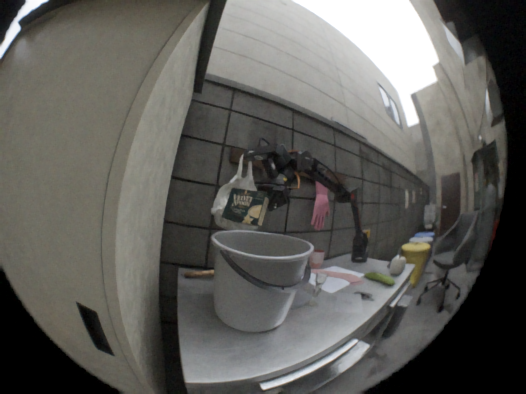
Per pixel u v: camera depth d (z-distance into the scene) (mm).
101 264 120
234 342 193
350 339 161
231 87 874
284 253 463
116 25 187
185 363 102
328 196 948
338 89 2240
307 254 293
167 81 245
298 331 227
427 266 946
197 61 521
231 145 799
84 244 117
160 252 575
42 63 108
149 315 256
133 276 187
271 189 420
